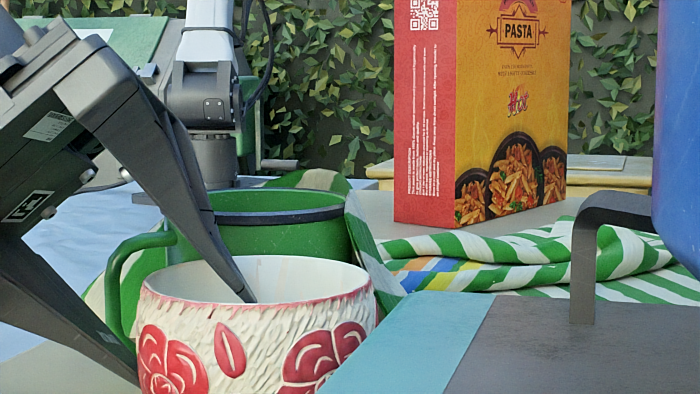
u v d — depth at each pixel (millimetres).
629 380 207
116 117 309
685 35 136
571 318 251
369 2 3073
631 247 638
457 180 834
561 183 993
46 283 361
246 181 1244
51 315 341
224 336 318
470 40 832
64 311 350
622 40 2936
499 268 647
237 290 369
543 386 204
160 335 328
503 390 201
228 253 386
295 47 3162
